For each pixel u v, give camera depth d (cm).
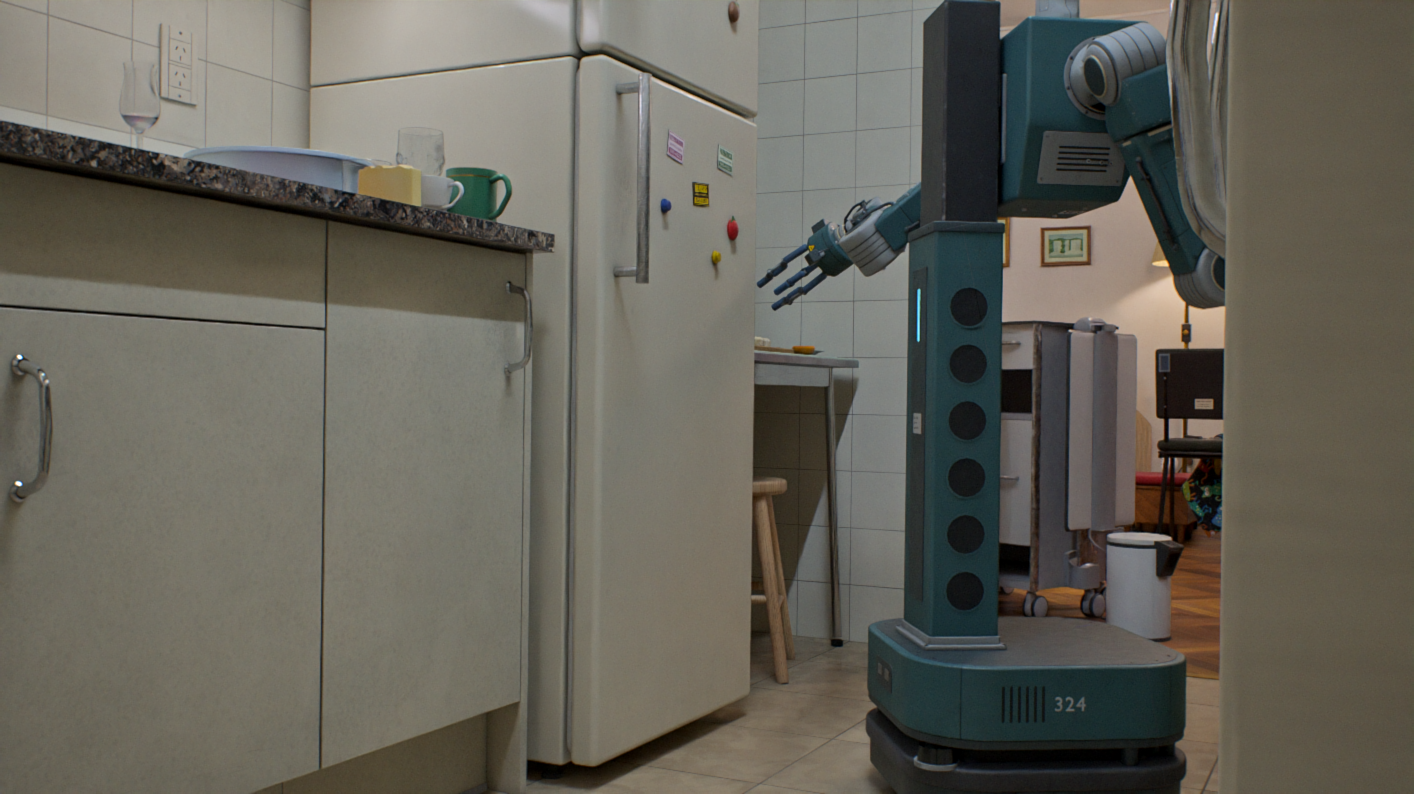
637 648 226.2
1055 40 199.4
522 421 212.0
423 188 194.8
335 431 174.0
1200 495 590.3
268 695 164.1
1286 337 9.8
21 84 194.6
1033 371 385.2
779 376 313.5
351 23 238.0
